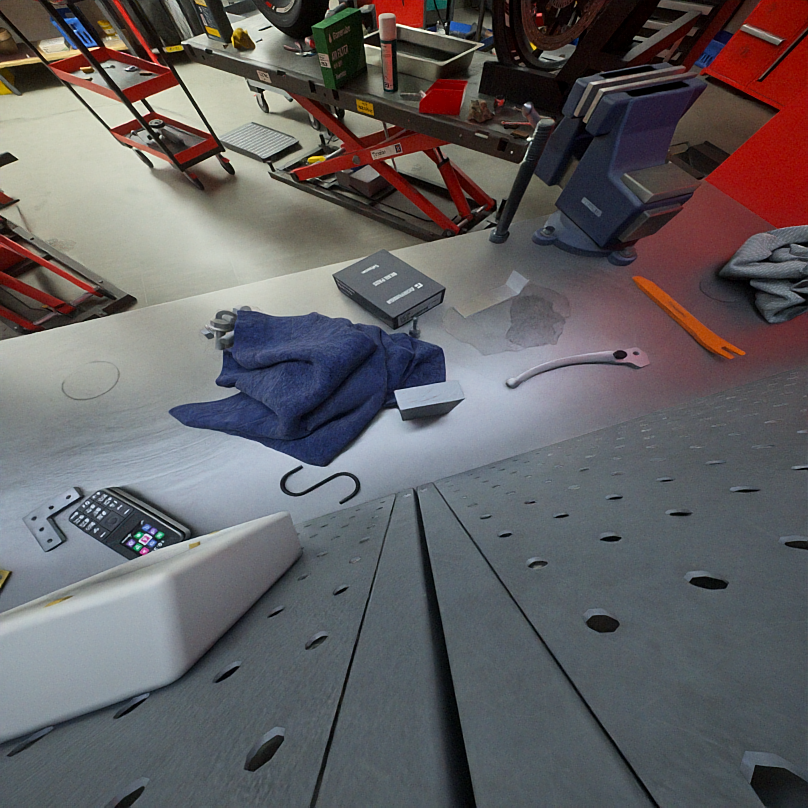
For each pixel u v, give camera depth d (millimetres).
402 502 212
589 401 306
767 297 333
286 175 1907
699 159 1839
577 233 375
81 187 1984
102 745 55
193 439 298
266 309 363
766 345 328
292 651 67
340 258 1670
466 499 163
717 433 145
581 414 301
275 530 131
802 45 1919
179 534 249
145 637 69
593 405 304
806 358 321
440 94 974
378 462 285
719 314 346
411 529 136
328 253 1688
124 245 1750
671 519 75
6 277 1317
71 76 1476
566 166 367
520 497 136
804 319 341
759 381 292
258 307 365
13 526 269
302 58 1229
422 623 63
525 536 91
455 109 1010
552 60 990
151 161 2088
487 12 3020
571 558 71
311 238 1740
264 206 1866
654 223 326
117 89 1375
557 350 331
